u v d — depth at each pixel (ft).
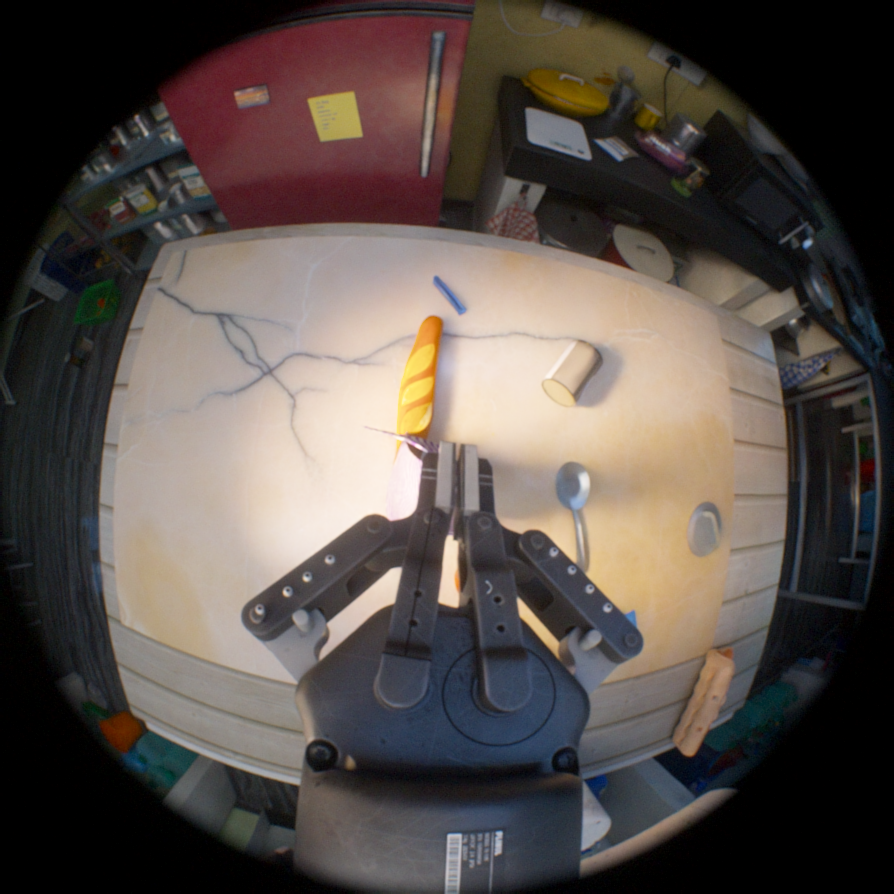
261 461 1.946
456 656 0.279
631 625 0.303
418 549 0.358
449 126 1.575
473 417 2.100
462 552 0.412
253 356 2.021
